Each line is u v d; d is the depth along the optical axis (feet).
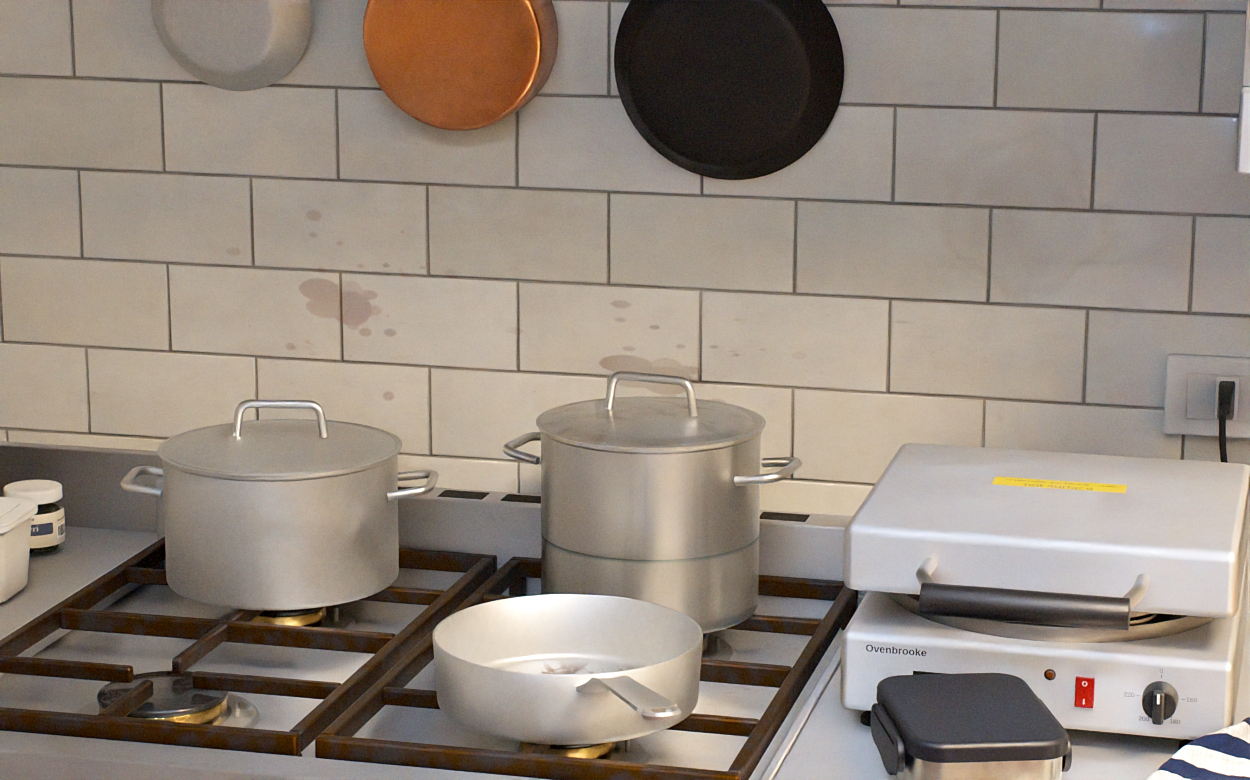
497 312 9.740
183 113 9.872
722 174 9.365
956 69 9.164
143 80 9.888
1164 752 7.904
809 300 9.453
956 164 9.230
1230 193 9.033
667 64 9.179
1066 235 9.190
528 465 9.834
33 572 9.630
